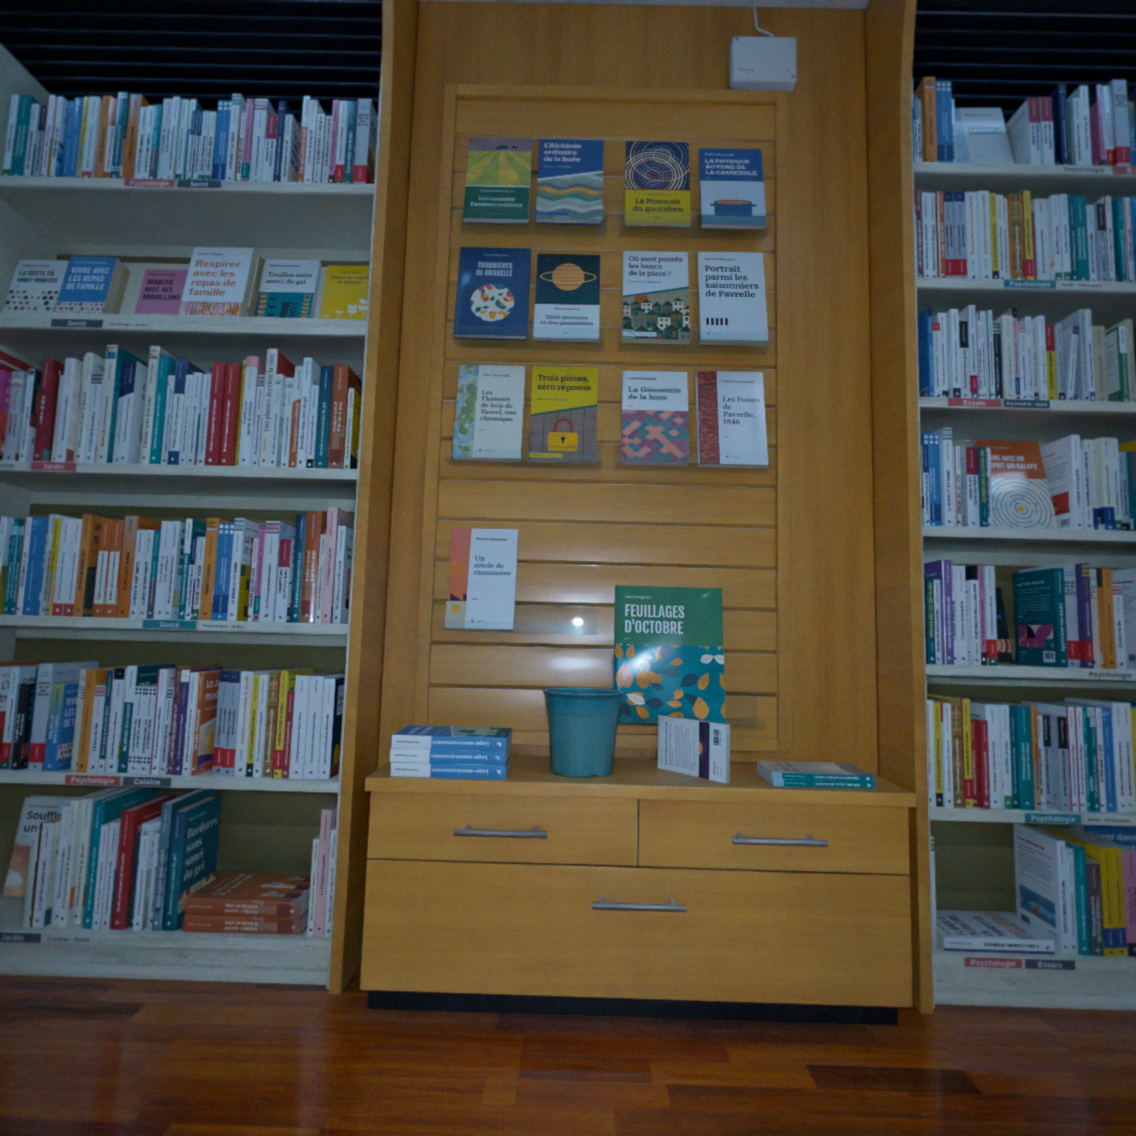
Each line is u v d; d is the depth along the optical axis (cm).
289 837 166.9
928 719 147.0
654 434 159.9
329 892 143.7
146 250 182.3
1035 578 156.7
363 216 167.5
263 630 147.9
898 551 152.1
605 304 168.6
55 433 156.3
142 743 147.0
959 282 155.1
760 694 159.3
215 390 155.0
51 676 148.6
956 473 151.9
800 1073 117.1
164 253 182.2
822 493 165.4
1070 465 153.2
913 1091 113.2
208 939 141.5
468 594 156.5
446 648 160.3
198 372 160.4
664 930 128.8
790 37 177.7
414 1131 101.0
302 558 152.9
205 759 149.8
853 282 170.8
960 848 165.7
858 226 172.3
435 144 175.2
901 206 155.0
